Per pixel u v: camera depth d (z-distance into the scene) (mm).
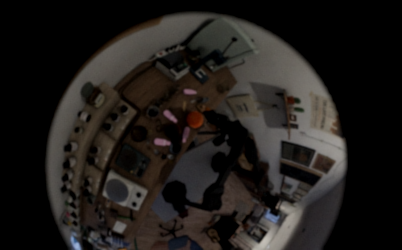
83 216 249
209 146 813
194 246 1413
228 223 2556
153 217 1572
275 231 4113
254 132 1287
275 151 1247
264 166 1666
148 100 394
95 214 324
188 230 2235
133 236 523
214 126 1673
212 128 1750
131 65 222
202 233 2673
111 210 384
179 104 496
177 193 663
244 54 233
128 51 105
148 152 483
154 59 290
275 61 212
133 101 350
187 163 740
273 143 1147
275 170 1684
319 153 435
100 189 348
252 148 404
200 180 859
